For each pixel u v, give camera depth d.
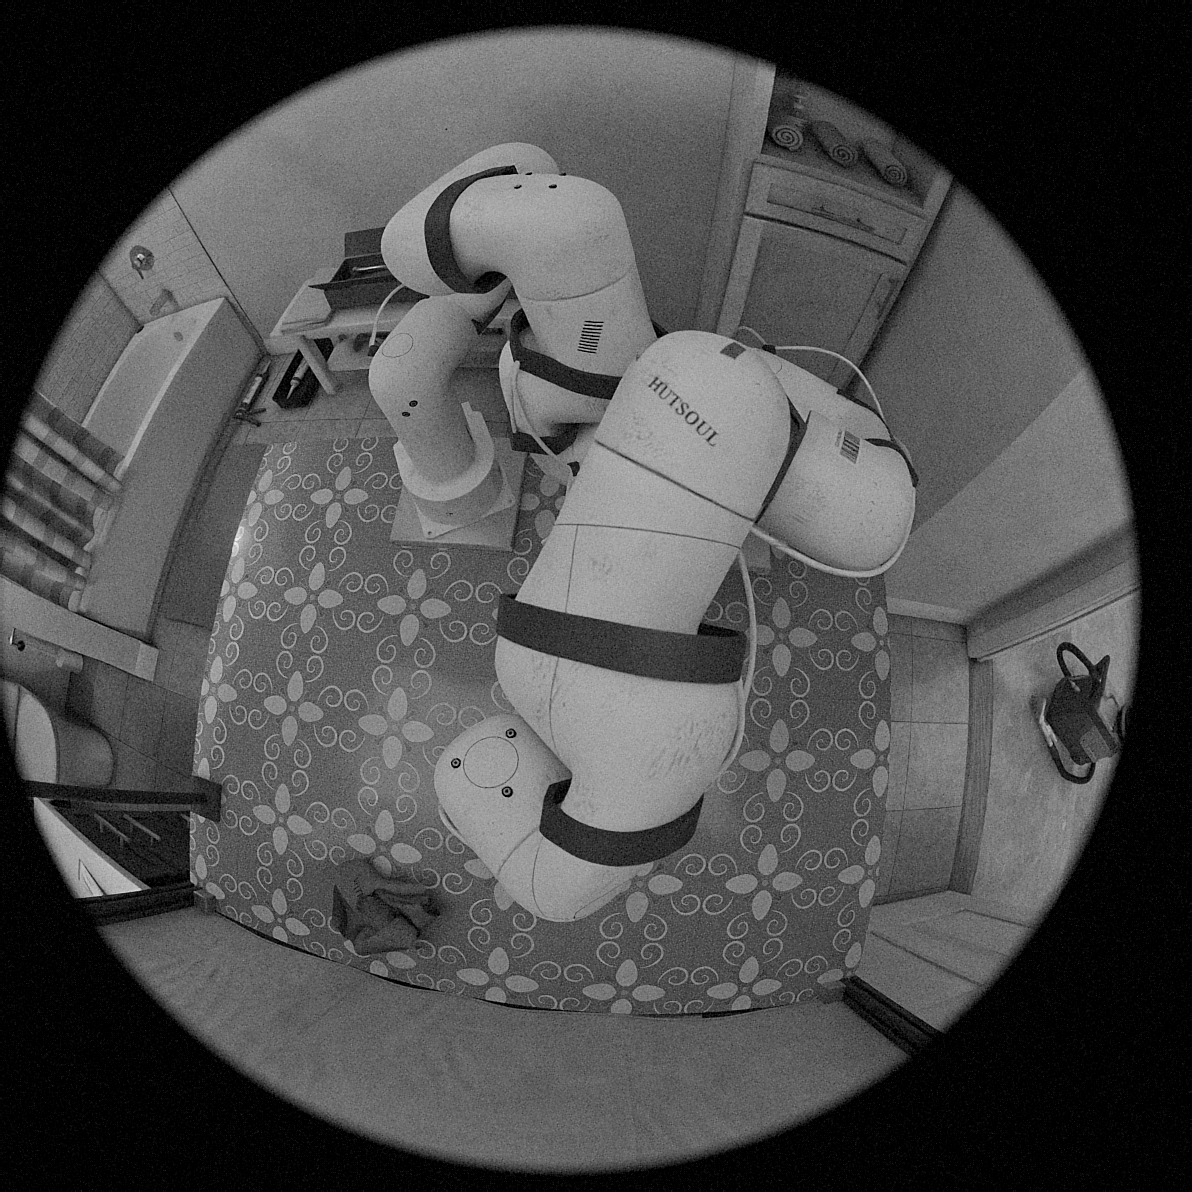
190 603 1.665
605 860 0.193
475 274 0.279
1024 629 1.157
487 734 0.266
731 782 0.582
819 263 0.971
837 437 0.243
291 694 0.635
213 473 1.841
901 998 0.576
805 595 0.647
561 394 0.343
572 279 0.247
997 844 1.245
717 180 1.084
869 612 0.635
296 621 0.667
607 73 0.773
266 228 1.300
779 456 0.192
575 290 0.254
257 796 0.592
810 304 1.114
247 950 0.467
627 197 1.217
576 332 0.285
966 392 0.779
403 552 0.689
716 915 0.530
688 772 0.192
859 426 0.356
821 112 0.724
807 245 0.924
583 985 0.509
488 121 0.964
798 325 1.202
